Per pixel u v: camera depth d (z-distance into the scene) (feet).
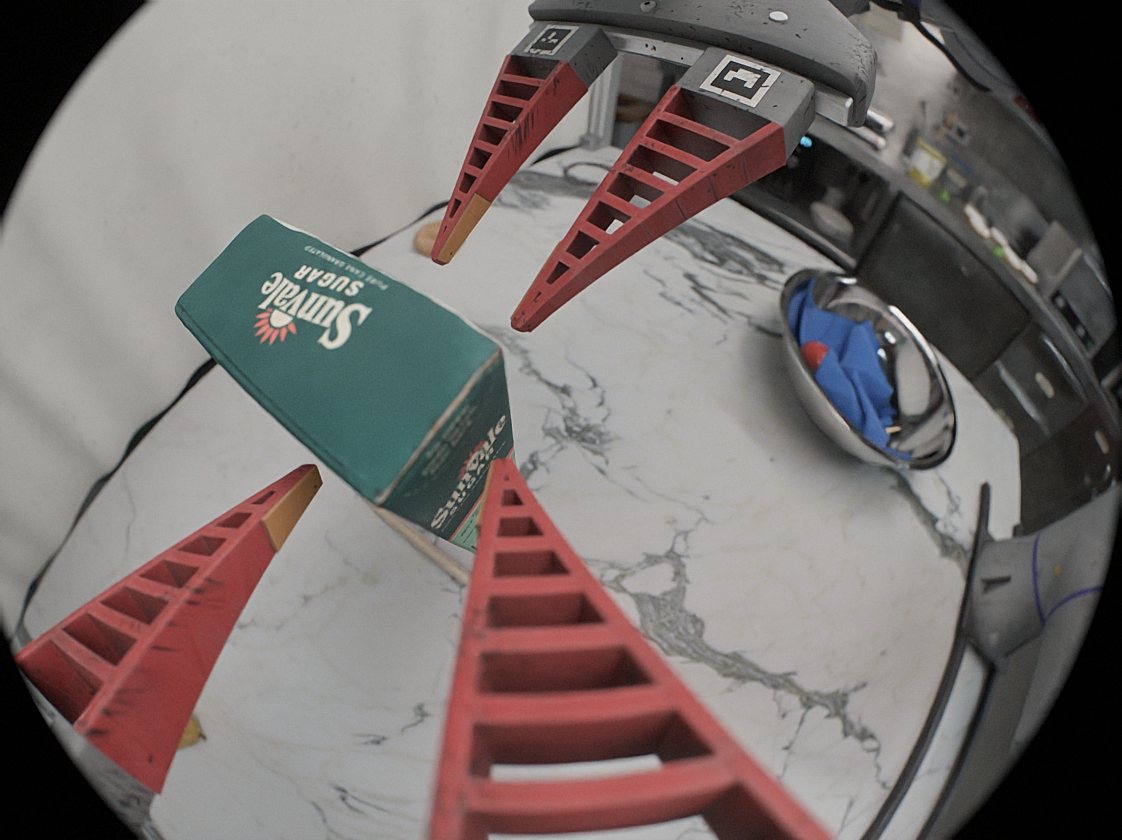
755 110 0.257
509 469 0.309
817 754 0.939
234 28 0.703
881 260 3.195
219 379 1.618
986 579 1.077
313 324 0.248
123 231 0.915
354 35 1.127
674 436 1.574
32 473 0.841
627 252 0.360
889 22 1.901
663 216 0.327
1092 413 1.550
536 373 1.690
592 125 2.722
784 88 0.240
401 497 0.230
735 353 1.808
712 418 1.624
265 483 1.386
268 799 0.778
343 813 0.813
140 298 1.156
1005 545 1.063
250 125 1.098
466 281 1.951
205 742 0.833
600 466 1.500
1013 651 0.822
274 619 1.138
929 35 0.292
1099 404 1.394
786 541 1.369
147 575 0.168
